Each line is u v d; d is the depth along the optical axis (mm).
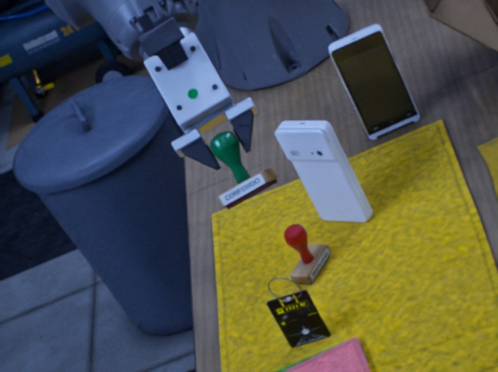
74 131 3131
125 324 3458
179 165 3155
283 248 1822
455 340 1535
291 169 1979
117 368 3325
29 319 3673
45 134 3196
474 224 1686
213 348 1724
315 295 1712
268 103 2163
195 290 1842
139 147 3017
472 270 1619
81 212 3090
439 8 1816
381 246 1732
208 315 1784
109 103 3171
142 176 3065
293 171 1972
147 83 3194
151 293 3240
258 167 2023
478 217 1694
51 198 3099
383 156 1894
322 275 1738
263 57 2182
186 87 1387
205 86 1384
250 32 2170
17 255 3969
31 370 3478
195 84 1386
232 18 2170
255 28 2165
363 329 1619
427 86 1997
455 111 1912
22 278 3860
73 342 3495
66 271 3786
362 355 1569
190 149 1391
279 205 1910
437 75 2009
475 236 1667
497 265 1613
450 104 1932
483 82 1940
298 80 2180
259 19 2157
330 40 2198
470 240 1665
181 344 3289
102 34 4465
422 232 1718
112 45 4613
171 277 3217
